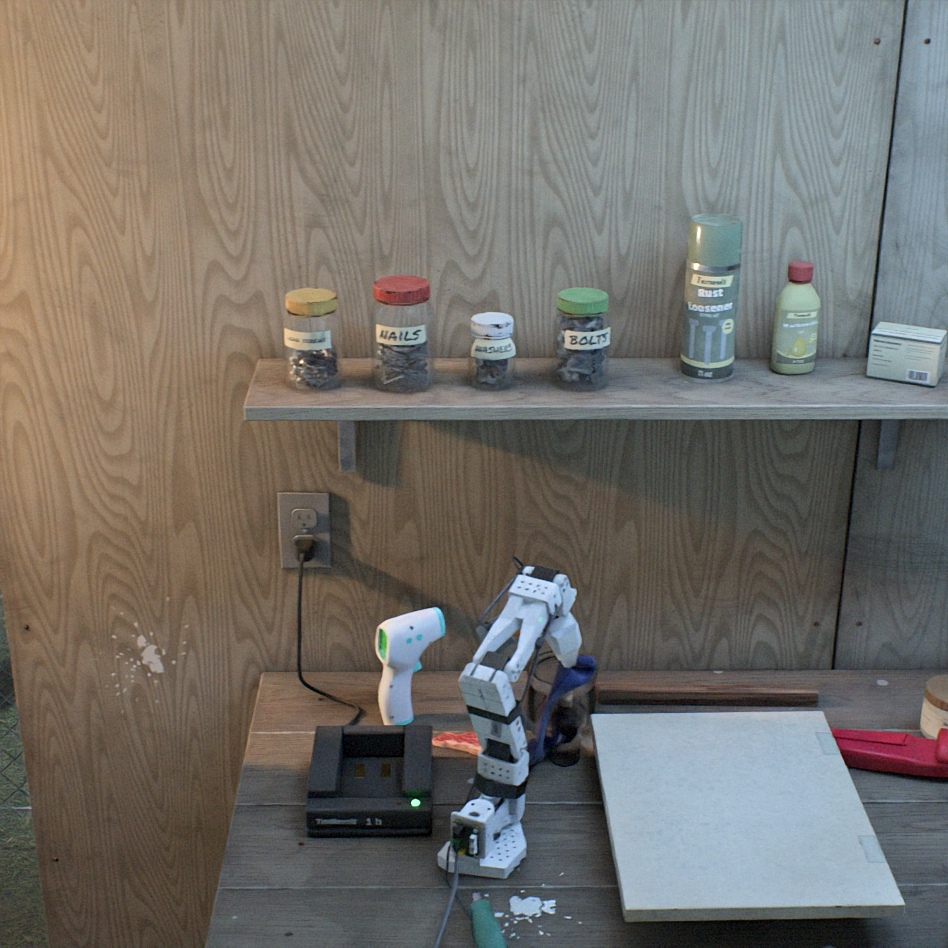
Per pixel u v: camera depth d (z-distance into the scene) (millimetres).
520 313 2037
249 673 2252
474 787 1873
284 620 2217
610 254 2006
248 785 1992
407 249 2001
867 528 2168
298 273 2012
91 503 2141
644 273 2017
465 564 2184
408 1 1877
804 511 2156
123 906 2418
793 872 1738
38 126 1933
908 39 1901
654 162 1959
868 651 2247
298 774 2014
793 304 1958
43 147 1943
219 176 1960
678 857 1762
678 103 1929
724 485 2139
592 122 1938
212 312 2032
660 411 1907
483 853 1806
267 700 2175
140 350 2052
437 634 2087
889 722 2128
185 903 2416
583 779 2005
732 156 1957
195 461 2117
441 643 2235
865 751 2009
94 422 2092
